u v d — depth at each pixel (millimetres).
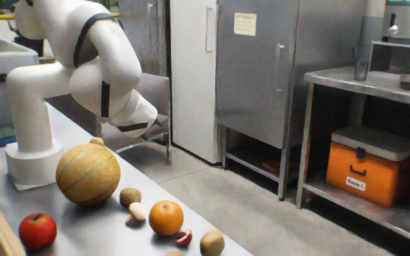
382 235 2218
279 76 2274
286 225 2299
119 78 604
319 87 2448
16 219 792
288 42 2169
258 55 2378
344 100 2677
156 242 726
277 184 2802
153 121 705
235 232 2222
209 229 770
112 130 2560
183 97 3174
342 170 2290
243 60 2495
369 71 2172
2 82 1219
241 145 3179
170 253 635
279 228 2268
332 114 2631
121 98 641
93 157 796
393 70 2317
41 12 654
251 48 2414
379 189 2127
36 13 671
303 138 2326
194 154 3308
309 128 2284
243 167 3072
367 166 2155
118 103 640
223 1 2536
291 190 2719
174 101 3301
